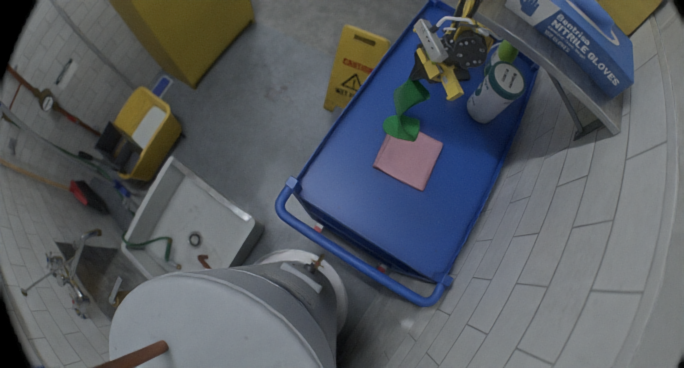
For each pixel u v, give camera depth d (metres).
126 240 1.359
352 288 1.629
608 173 0.366
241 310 0.429
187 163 1.708
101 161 1.123
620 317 0.213
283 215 0.741
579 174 0.457
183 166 1.449
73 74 1.071
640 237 0.240
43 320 0.431
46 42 0.721
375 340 1.091
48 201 0.969
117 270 1.135
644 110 0.304
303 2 1.962
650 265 0.202
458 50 0.513
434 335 0.670
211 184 1.693
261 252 1.640
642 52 0.326
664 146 0.237
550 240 0.455
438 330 0.669
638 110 0.322
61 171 1.296
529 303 0.412
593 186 0.397
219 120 1.766
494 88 0.727
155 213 1.527
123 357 0.282
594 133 0.455
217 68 1.833
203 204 1.630
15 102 0.660
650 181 0.254
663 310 0.153
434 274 0.812
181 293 0.426
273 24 1.914
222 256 1.584
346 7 1.967
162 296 0.422
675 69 0.220
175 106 1.772
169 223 1.597
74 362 0.438
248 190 1.698
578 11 0.320
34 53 0.663
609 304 0.243
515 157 0.846
